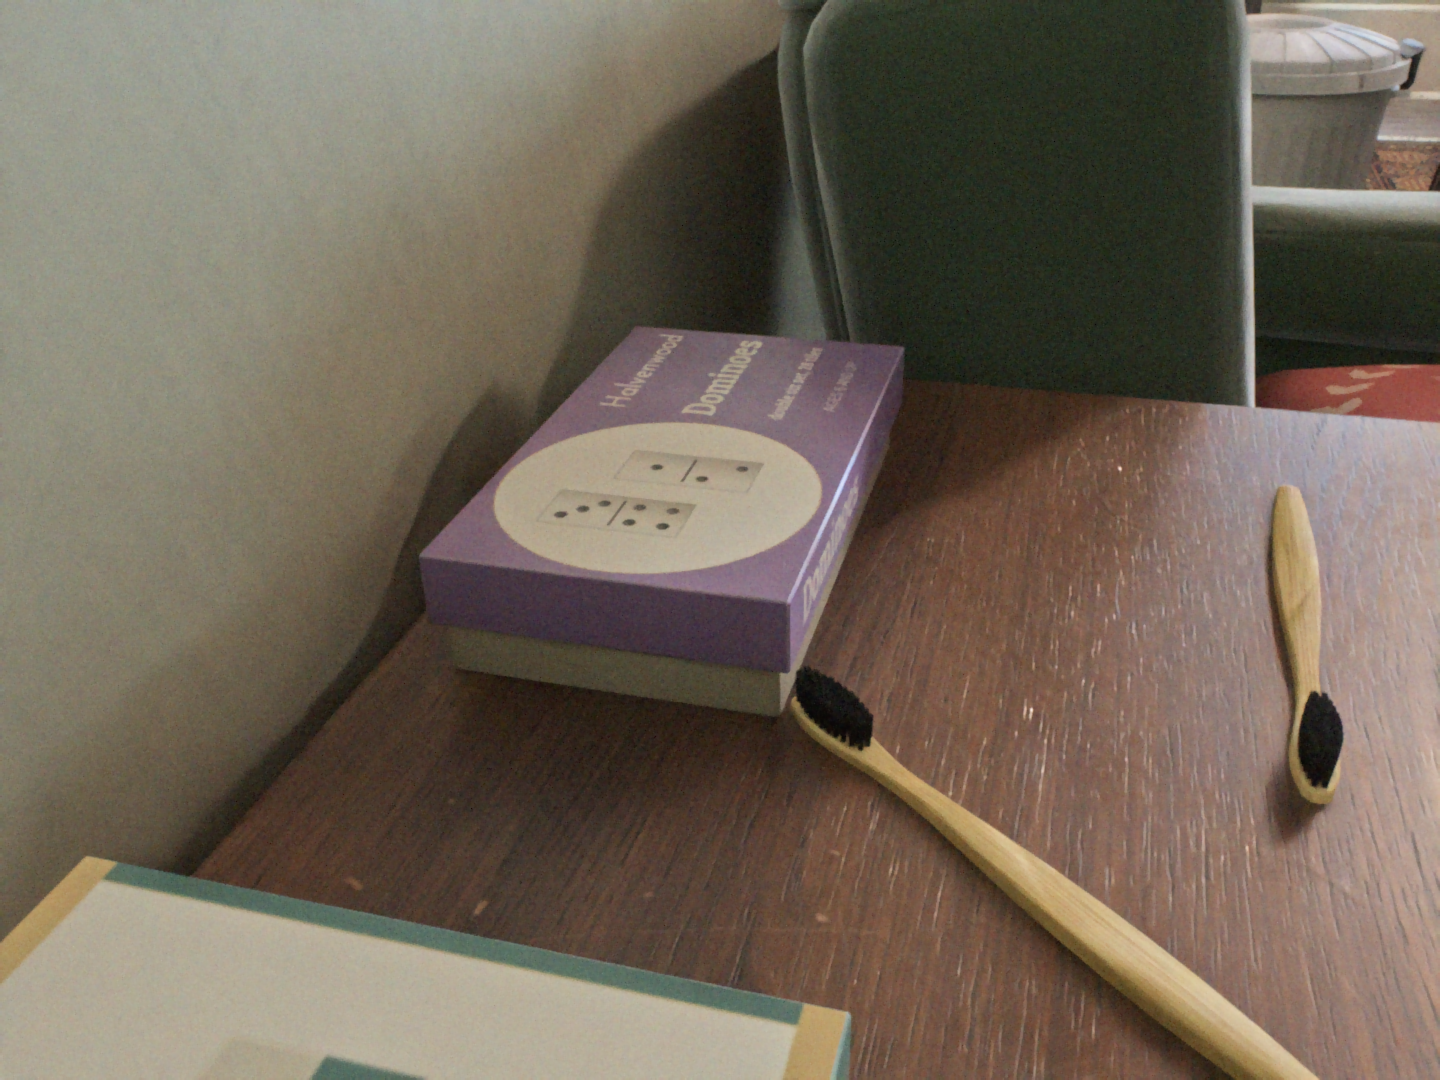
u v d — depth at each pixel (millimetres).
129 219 350
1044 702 403
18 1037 242
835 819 360
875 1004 305
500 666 420
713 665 396
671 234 786
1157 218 614
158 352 367
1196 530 491
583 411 492
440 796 372
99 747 362
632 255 725
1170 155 599
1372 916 324
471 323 548
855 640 434
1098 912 321
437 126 502
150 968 256
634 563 394
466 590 404
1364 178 2547
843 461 450
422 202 498
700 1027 240
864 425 474
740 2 869
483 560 398
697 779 376
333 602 469
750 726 396
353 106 446
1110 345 651
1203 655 422
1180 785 368
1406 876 335
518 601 400
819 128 627
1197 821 355
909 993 307
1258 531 489
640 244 735
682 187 796
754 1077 230
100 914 269
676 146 776
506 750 390
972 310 648
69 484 340
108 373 349
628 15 679
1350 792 364
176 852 399
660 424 480
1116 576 465
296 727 455
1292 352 1262
